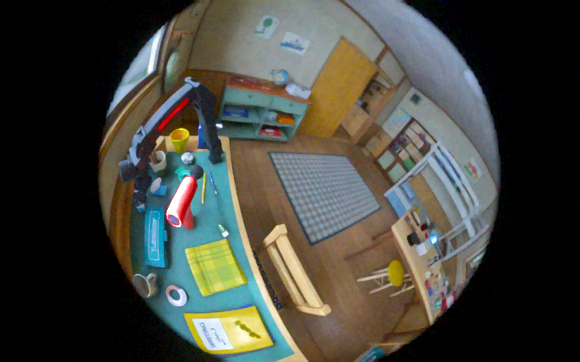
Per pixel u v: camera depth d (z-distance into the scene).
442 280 0.806
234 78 1.313
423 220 2.253
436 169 1.916
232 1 0.644
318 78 1.987
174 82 0.672
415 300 1.175
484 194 1.292
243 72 1.534
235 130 1.942
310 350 0.599
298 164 2.202
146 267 0.223
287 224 1.481
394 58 1.949
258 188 1.612
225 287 0.347
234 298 0.338
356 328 0.858
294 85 1.715
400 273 1.050
